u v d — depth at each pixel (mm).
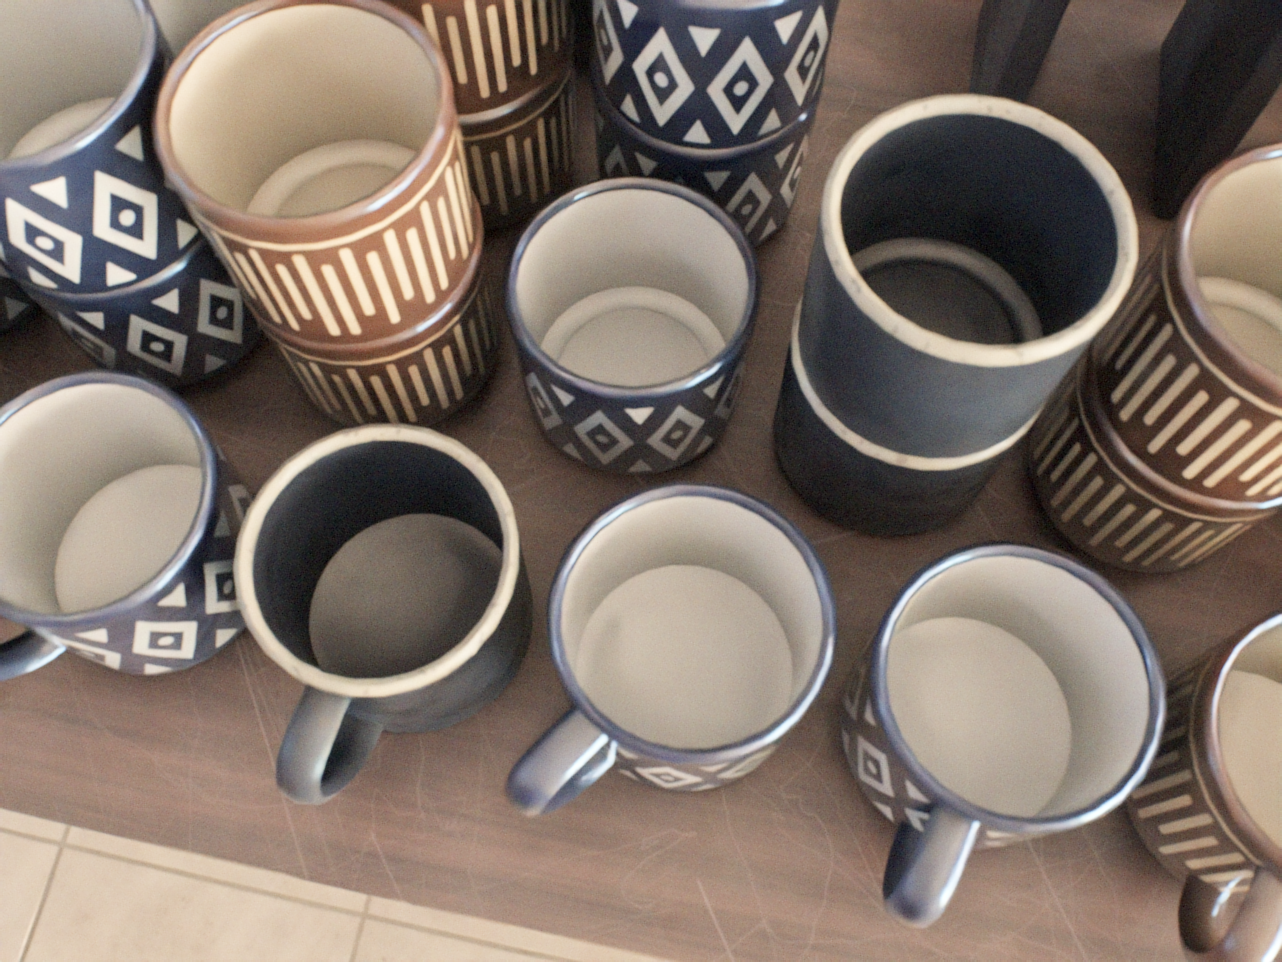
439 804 388
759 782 391
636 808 388
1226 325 366
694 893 378
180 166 312
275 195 381
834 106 493
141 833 384
